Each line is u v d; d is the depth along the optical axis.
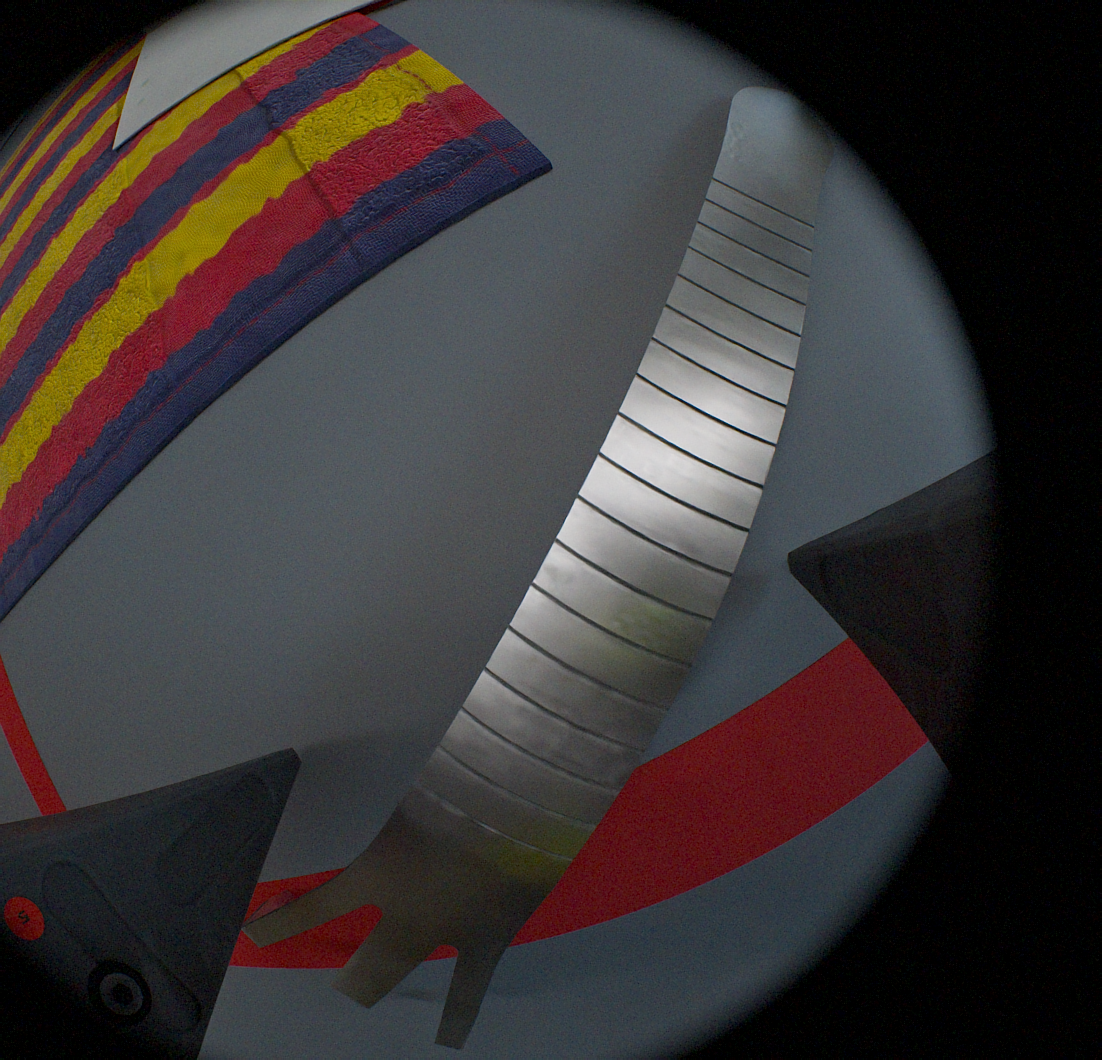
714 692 0.063
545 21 0.062
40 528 0.111
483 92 0.069
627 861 0.067
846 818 0.053
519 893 0.053
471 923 0.055
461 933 0.055
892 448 0.051
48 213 0.117
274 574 0.086
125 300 0.097
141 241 0.095
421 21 0.071
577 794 0.052
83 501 0.102
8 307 0.123
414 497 0.077
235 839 0.056
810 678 0.057
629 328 0.065
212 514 0.091
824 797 0.055
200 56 0.089
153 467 0.096
